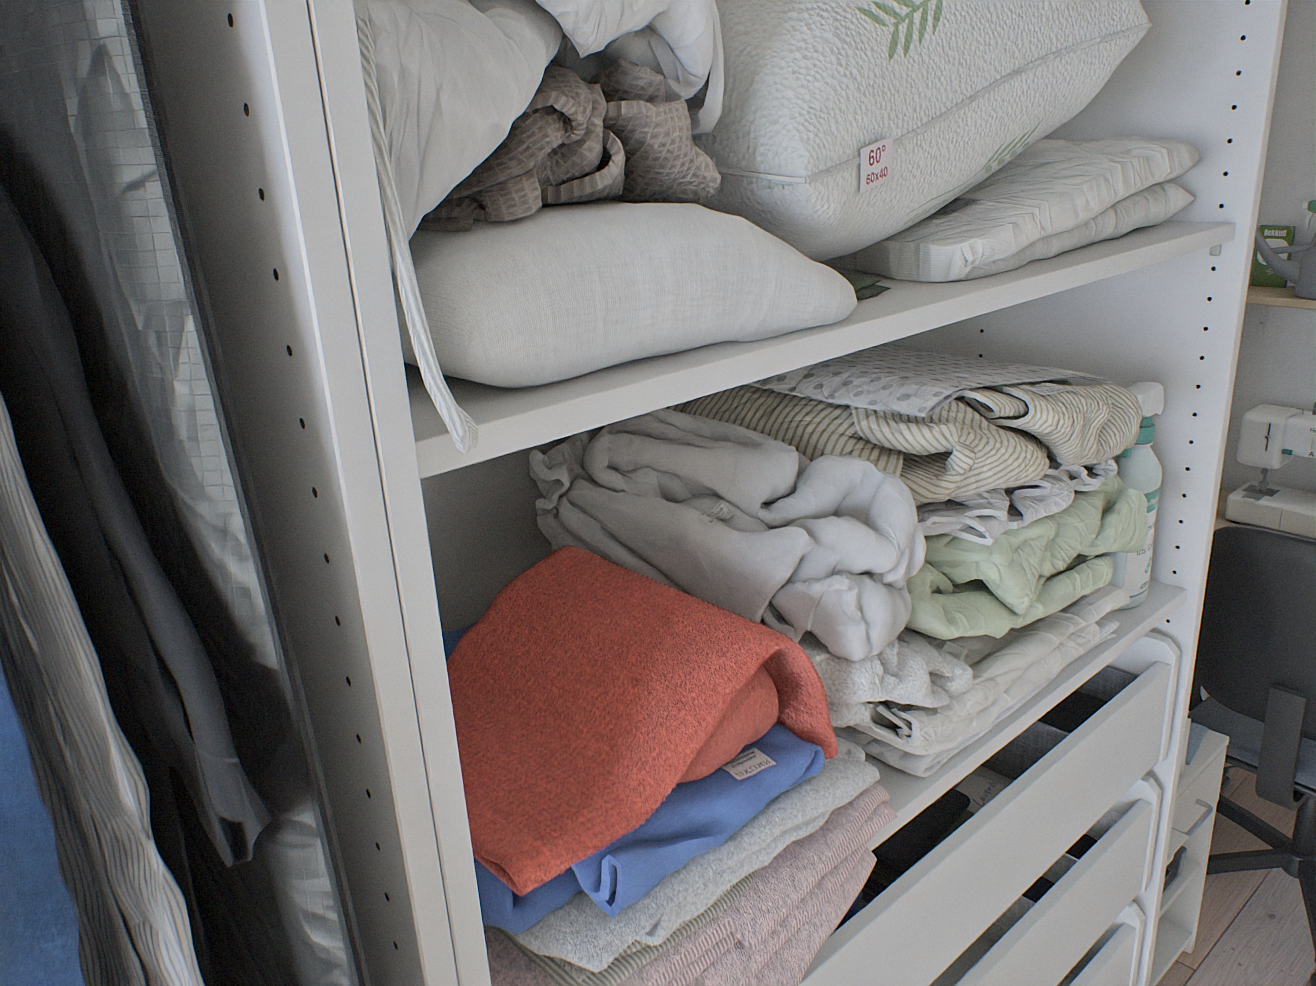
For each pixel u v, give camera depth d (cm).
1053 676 102.1
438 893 52.2
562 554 84.3
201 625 44.2
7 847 39.8
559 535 98.3
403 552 46.5
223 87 41.7
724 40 66.1
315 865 45.3
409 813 49.9
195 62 43.1
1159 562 122.7
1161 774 130.0
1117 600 104.3
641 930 62.7
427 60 46.8
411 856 50.6
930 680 84.7
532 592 80.9
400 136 47.9
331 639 49.6
